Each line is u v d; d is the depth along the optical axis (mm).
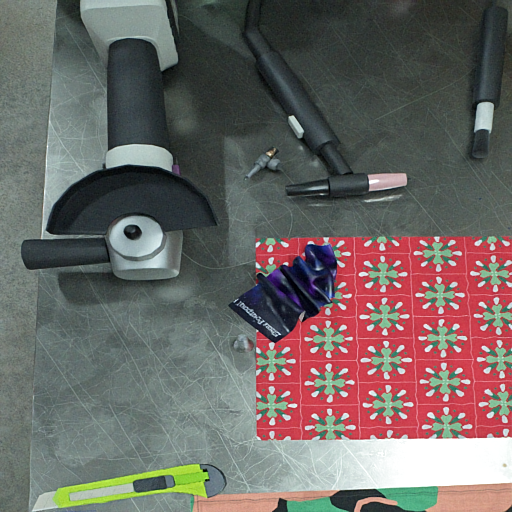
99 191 599
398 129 702
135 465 651
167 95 712
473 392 655
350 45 719
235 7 728
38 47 1723
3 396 1578
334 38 720
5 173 1667
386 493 641
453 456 647
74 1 733
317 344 665
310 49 718
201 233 687
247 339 634
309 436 652
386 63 714
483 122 680
